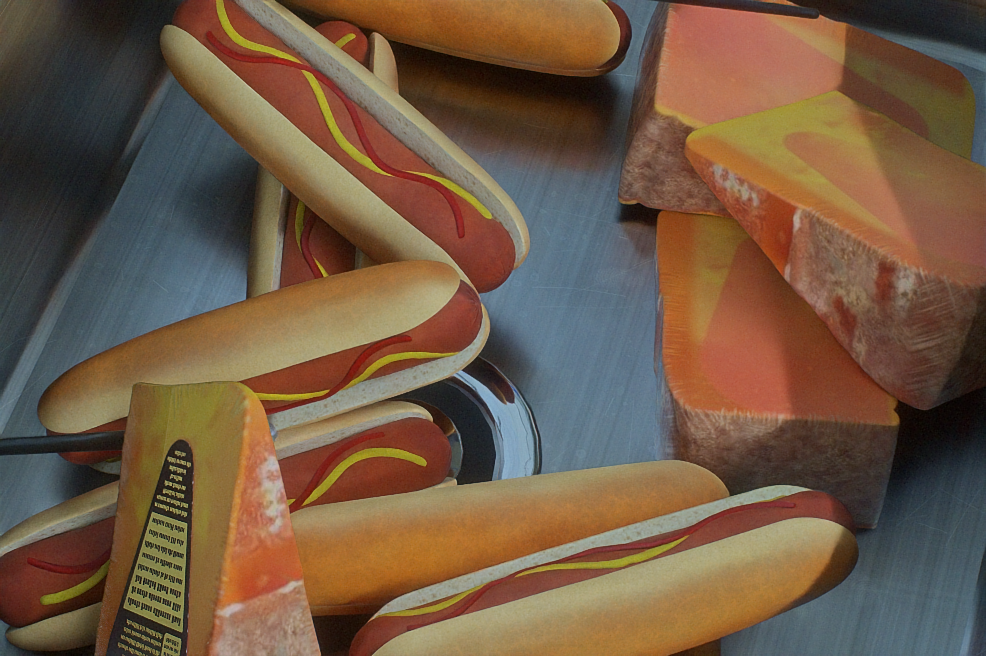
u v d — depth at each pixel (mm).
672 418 716
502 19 795
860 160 745
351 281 695
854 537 652
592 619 642
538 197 806
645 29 844
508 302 784
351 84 764
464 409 763
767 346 733
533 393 766
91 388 716
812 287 721
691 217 794
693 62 774
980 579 730
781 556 643
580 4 792
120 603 668
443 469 726
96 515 710
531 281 789
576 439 757
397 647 647
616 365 772
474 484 689
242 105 755
